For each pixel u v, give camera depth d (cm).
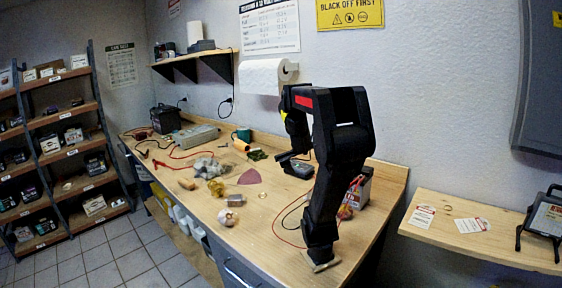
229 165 111.6
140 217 203.5
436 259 80.3
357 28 80.2
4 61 111.6
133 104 238.3
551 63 31.6
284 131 123.5
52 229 147.3
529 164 48.0
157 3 194.1
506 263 37.8
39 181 159.5
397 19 69.2
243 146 123.2
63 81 170.9
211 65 128.0
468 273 69.4
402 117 79.1
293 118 59.0
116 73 215.4
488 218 54.9
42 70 127.2
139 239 173.1
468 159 64.8
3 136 101.2
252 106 135.5
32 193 131.6
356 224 66.2
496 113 54.4
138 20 219.8
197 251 143.4
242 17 119.4
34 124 125.3
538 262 30.8
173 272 142.4
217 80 153.1
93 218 177.2
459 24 55.3
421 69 69.3
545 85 34.7
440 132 70.3
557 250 28.5
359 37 81.3
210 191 89.9
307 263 53.1
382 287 105.4
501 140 54.8
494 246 43.8
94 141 172.6
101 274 127.9
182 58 130.9
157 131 172.5
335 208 44.9
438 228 57.6
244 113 142.6
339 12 82.8
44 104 158.1
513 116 49.6
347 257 54.3
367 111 34.1
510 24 42.9
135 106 240.6
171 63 153.1
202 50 123.1
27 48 130.4
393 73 76.8
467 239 50.0
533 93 38.2
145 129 184.3
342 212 67.7
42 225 138.5
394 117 81.4
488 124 57.3
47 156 138.7
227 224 67.9
